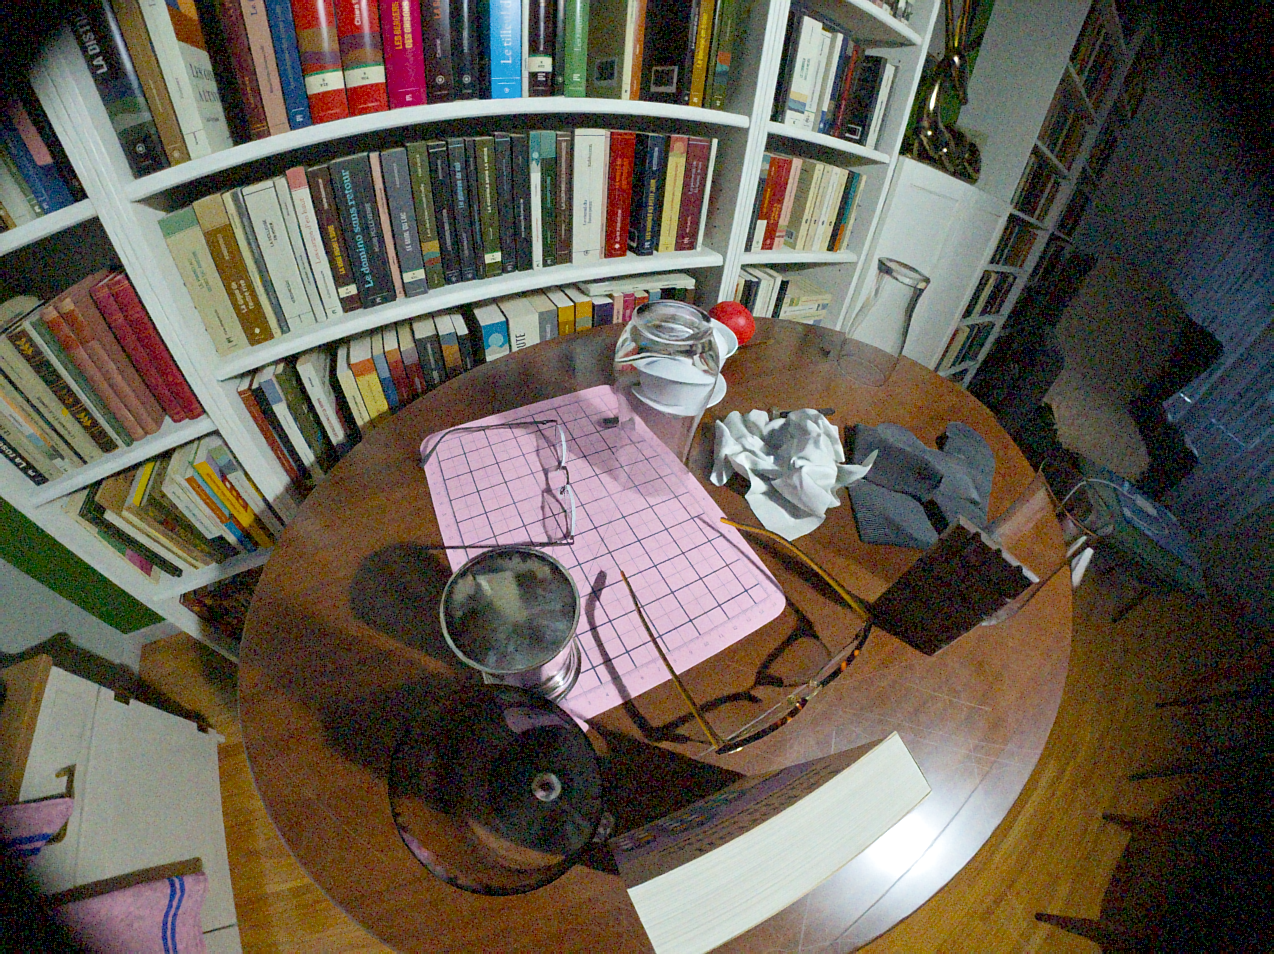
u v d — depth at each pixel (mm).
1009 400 1409
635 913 163
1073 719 816
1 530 403
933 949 490
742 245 637
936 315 1119
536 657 257
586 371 489
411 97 314
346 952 462
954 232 845
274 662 235
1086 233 1414
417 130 494
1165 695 806
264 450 489
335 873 155
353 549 308
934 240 841
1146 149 968
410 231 426
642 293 674
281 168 425
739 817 115
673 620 291
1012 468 439
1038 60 606
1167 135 862
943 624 255
